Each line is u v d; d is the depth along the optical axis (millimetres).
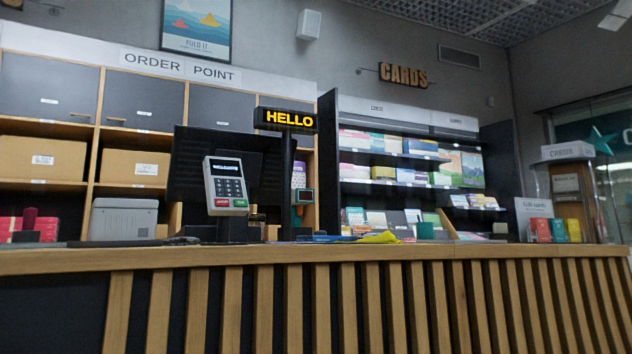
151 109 2589
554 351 1119
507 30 4770
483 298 1049
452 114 4331
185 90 2712
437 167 4096
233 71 2896
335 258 862
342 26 4027
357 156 3591
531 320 1108
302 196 1428
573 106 4273
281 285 840
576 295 1208
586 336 1187
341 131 3435
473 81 4737
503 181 4150
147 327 702
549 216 1457
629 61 4013
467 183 4182
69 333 668
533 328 1104
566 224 1398
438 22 4548
